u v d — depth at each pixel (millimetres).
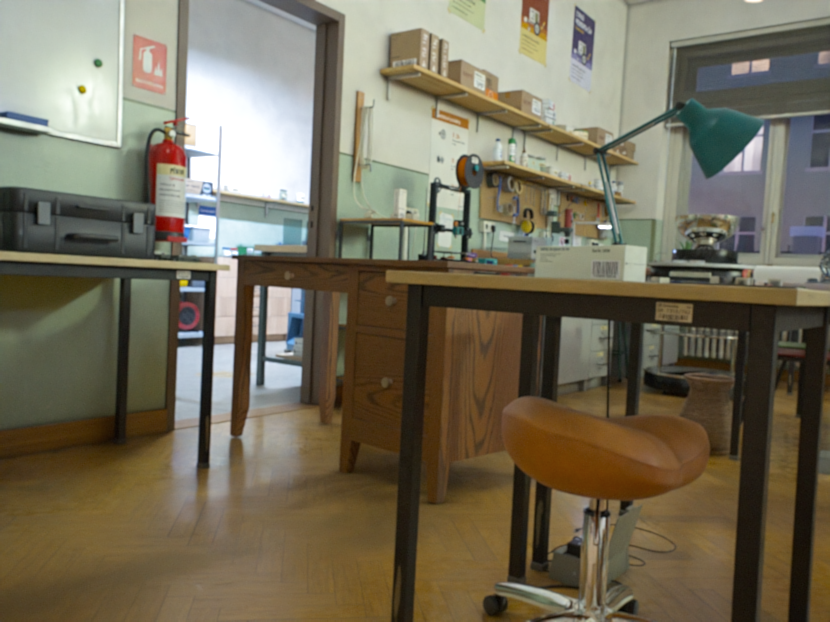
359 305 2588
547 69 5739
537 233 5797
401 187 4377
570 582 1780
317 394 3964
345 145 3964
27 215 2141
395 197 3762
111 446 2883
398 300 2456
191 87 6864
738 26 6354
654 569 1907
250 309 3108
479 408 2460
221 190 7209
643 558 1979
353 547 1943
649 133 6796
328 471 2669
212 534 1989
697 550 2065
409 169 4426
